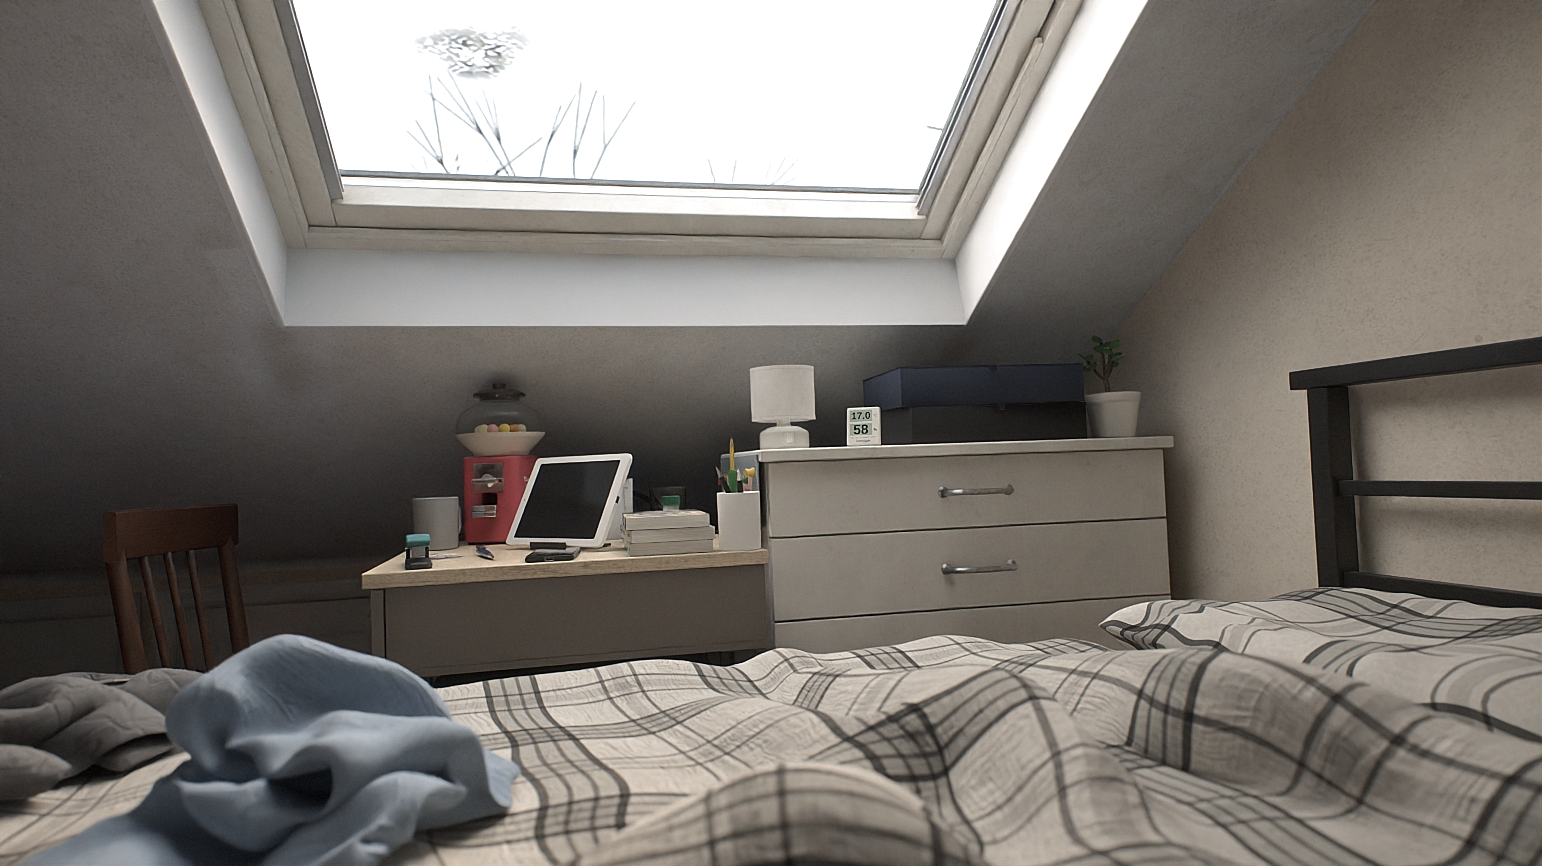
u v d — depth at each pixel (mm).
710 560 1480
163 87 1305
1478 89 1318
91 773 919
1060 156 1649
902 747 762
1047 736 709
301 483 2188
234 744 737
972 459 1771
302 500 2251
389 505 2328
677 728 962
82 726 899
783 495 1689
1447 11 1359
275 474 2141
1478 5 1317
